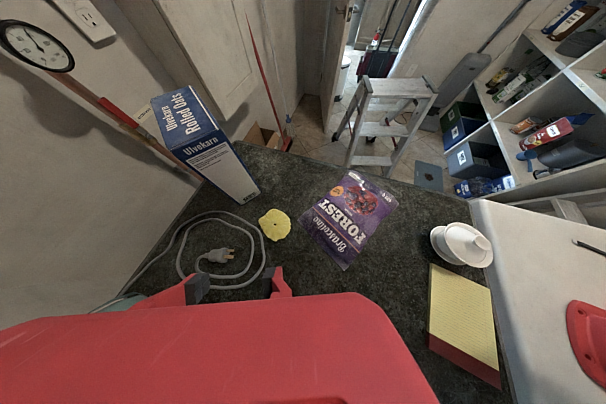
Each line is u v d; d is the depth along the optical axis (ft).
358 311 0.205
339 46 3.365
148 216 1.977
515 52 3.948
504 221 1.223
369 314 0.199
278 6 3.340
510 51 3.961
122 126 1.344
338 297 0.235
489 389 0.672
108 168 1.484
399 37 8.123
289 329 0.187
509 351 0.918
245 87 2.336
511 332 0.932
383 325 0.183
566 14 3.123
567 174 2.354
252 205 1.136
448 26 4.015
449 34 4.127
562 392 0.784
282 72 4.425
